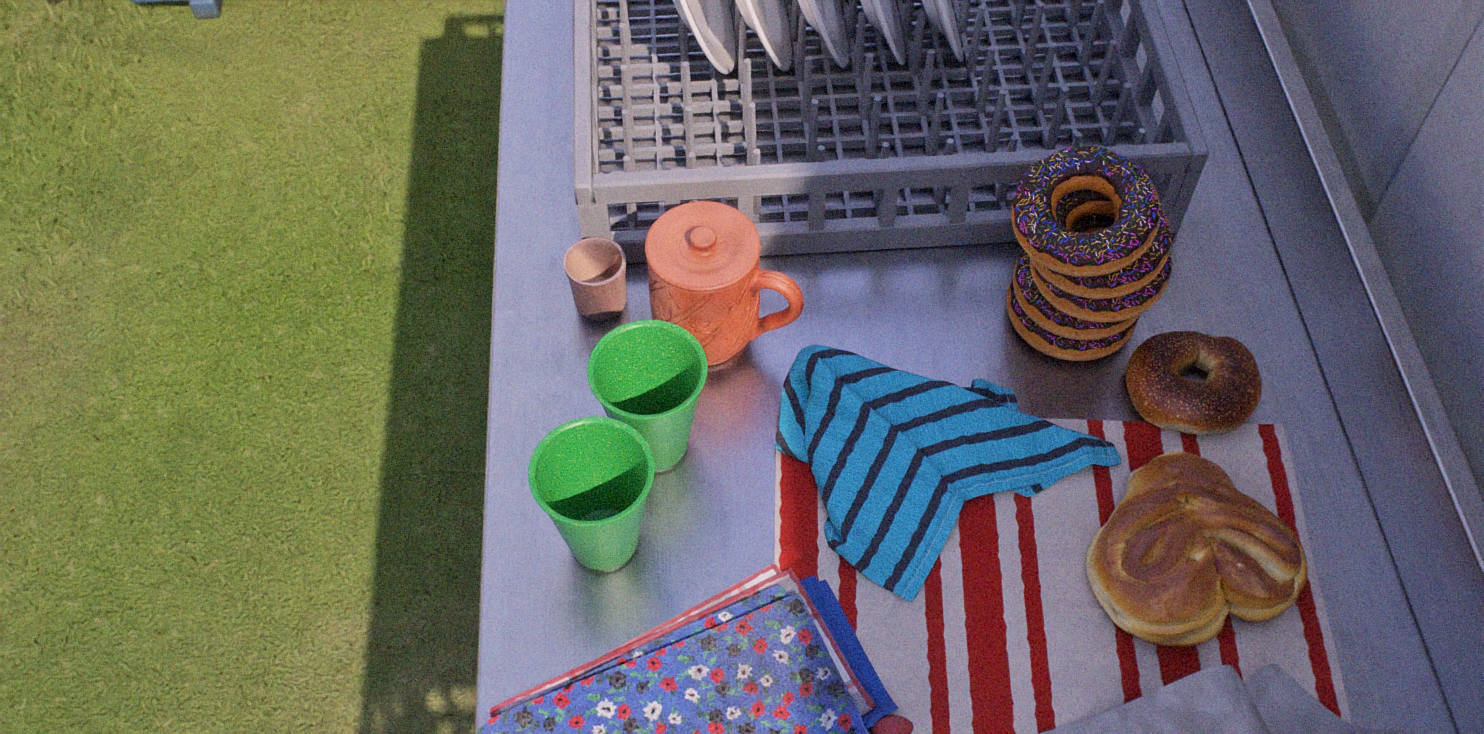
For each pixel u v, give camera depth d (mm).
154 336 2235
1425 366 976
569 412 1078
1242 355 1076
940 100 1154
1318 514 1022
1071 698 942
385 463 2096
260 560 2005
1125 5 1340
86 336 2236
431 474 2083
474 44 2619
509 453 1057
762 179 1085
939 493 1017
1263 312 1128
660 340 1007
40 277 2306
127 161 2454
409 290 2285
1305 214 1107
